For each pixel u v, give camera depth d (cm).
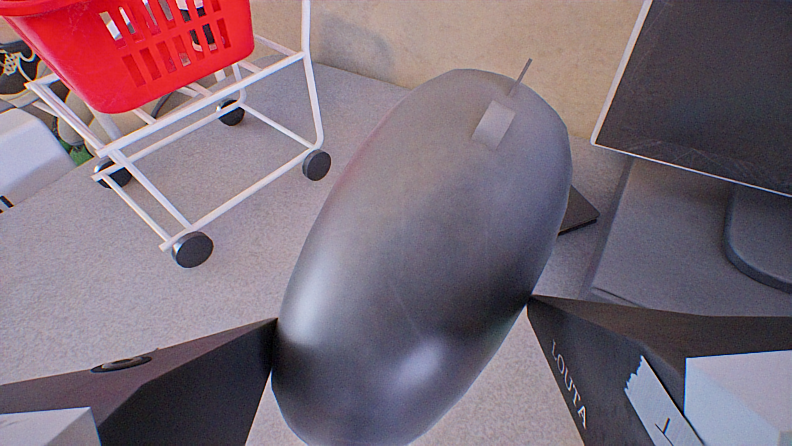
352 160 10.7
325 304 8.2
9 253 41.0
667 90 27.6
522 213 9.0
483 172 8.8
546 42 48.3
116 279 38.4
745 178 29.0
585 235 39.8
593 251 38.5
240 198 40.6
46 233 42.7
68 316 35.9
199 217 43.4
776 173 27.8
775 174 27.9
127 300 36.8
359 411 7.9
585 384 7.1
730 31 23.9
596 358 6.6
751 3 22.6
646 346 5.1
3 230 43.2
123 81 30.3
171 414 5.9
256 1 68.4
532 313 10.1
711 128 27.8
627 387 5.6
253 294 36.7
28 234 42.7
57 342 34.3
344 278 8.2
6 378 32.4
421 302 7.9
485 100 9.9
